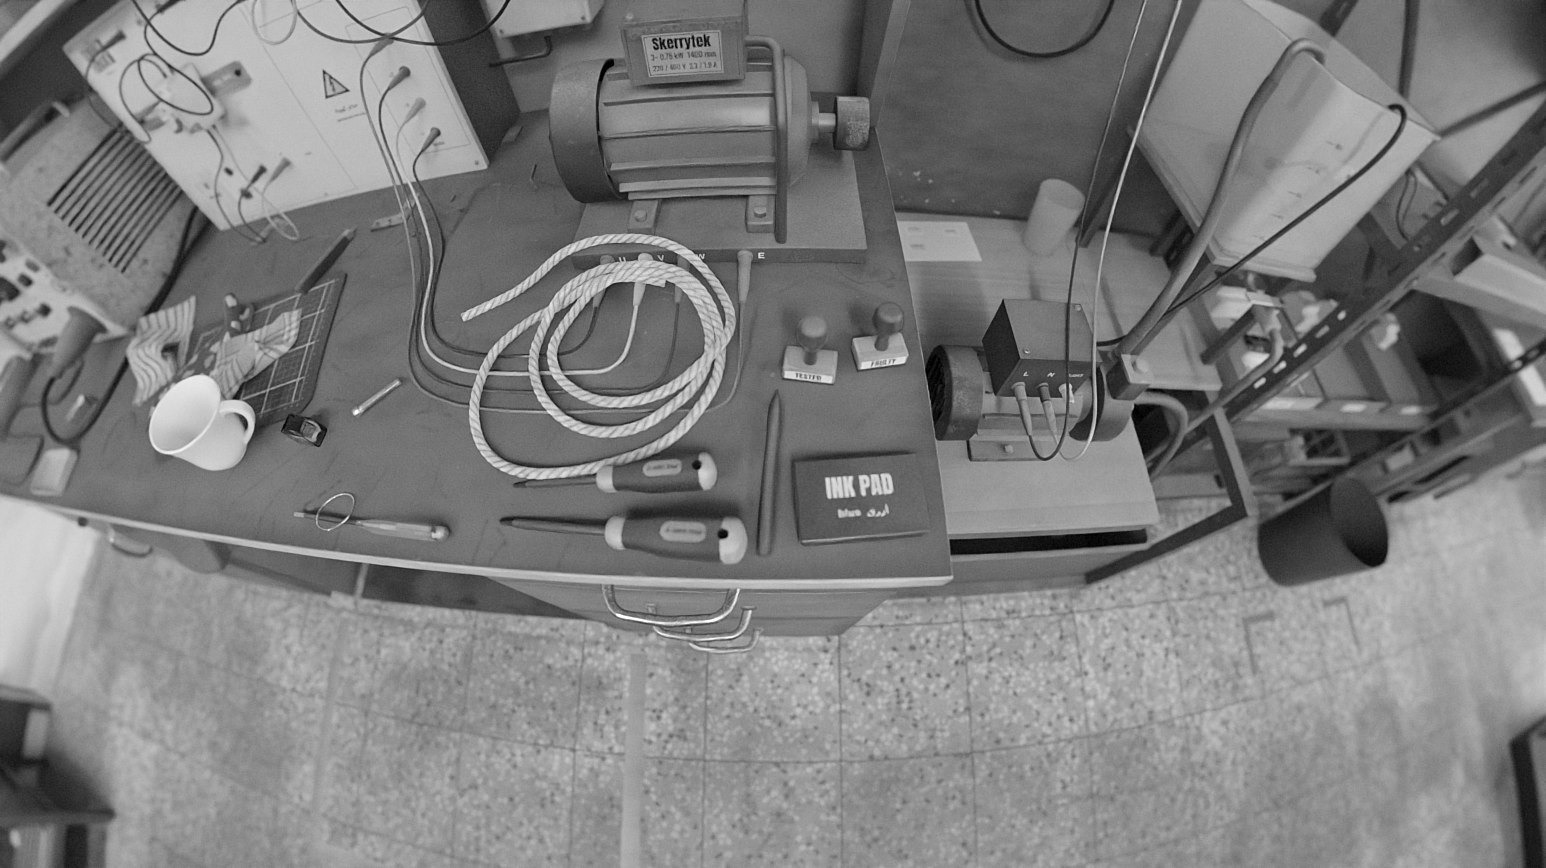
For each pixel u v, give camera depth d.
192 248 0.599
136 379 0.471
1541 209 0.516
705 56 0.349
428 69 0.465
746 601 0.595
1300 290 0.897
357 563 1.175
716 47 0.343
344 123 0.504
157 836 0.766
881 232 0.523
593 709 1.051
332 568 1.080
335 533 0.377
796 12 0.562
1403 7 0.362
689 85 0.388
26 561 1.101
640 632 1.132
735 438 0.415
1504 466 0.817
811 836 0.929
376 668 1.067
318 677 1.043
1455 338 0.946
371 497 0.393
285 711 0.993
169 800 0.824
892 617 1.142
